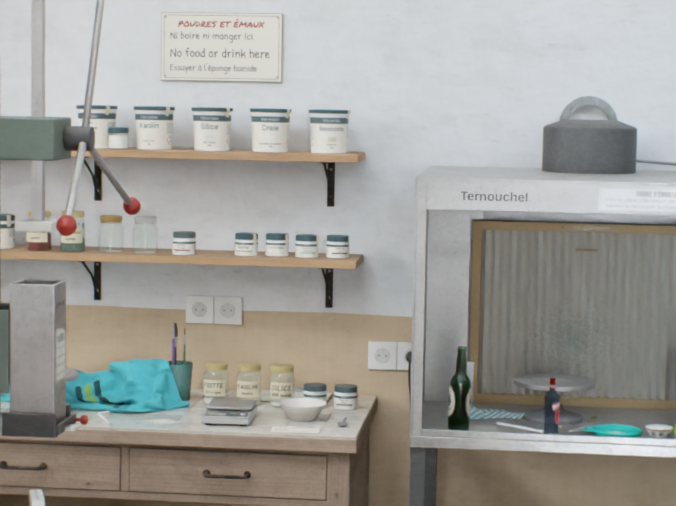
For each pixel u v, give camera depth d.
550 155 4.759
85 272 5.198
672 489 5.059
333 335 5.130
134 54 5.116
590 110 4.979
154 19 5.099
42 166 3.285
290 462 4.575
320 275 5.117
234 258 4.916
